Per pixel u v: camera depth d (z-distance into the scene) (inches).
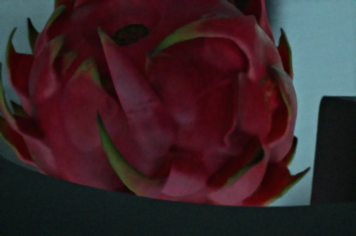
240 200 8.19
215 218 2.16
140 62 7.44
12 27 10.63
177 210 2.22
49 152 7.95
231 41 7.63
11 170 2.61
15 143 8.69
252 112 7.51
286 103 7.70
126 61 6.76
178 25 7.69
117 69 6.77
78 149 7.64
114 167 6.26
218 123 7.50
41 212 2.18
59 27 8.49
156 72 7.22
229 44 7.59
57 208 2.21
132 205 2.25
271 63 7.90
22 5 10.40
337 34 10.18
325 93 10.77
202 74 7.43
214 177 7.77
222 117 7.52
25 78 8.73
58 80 7.75
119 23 8.33
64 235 2.02
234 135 7.32
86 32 8.05
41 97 7.85
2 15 10.53
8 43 8.20
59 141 7.79
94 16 8.24
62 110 7.53
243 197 8.08
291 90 7.92
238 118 7.22
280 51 9.00
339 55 10.38
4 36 10.73
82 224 2.10
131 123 7.24
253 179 7.92
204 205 2.26
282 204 12.10
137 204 2.26
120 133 7.40
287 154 9.22
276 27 10.23
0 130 8.49
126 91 6.90
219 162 7.69
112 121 7.34
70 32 8.12
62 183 2.44
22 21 10.56
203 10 7.96
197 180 7.52
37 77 7.83
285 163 9.17
